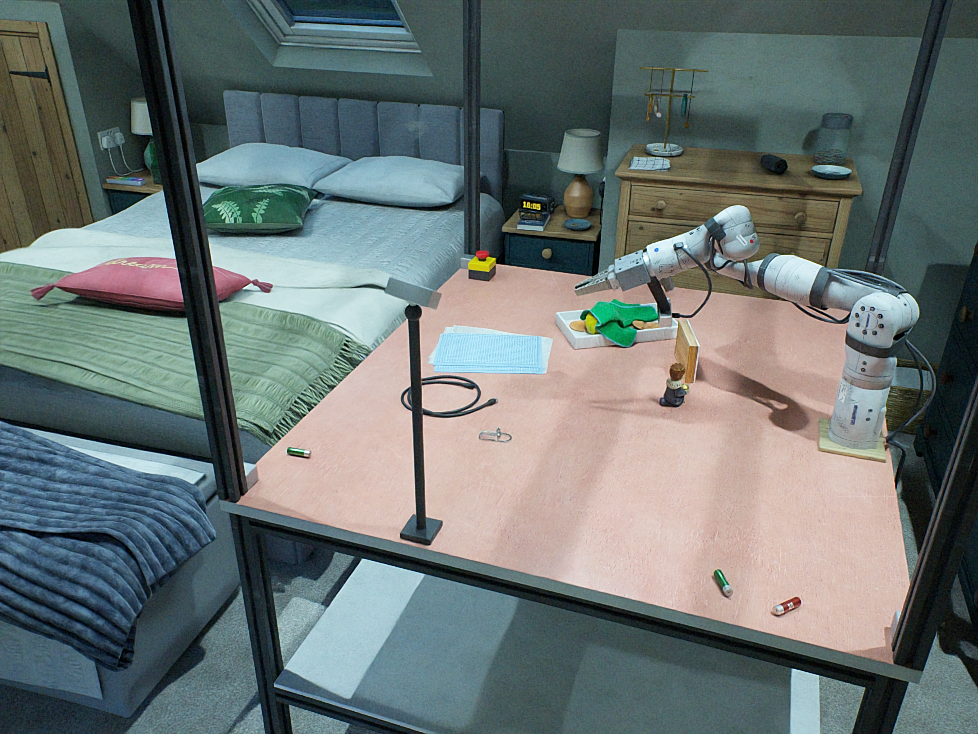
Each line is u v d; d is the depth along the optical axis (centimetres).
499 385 198.7
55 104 392.6
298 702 181.0
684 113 293.7
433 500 158.7
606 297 246.5
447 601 202.4
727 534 150.5
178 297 241.7
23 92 395.0
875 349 162.5
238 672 212.7
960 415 260.2
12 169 417.4
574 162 349.1
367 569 212.2
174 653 209.0
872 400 168.1
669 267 165.5
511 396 194.0
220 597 225.7
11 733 197.5
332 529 152.1
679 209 284.6
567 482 164.1
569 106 365.1
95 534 182.9
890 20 275.0
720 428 182.3
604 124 374.2
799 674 184.0
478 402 191.5
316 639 191.5
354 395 194.0
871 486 164.0
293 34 378.1
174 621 206.7
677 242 163.9
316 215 345.5
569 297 246.3
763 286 182.4
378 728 175.4
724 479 165.5
